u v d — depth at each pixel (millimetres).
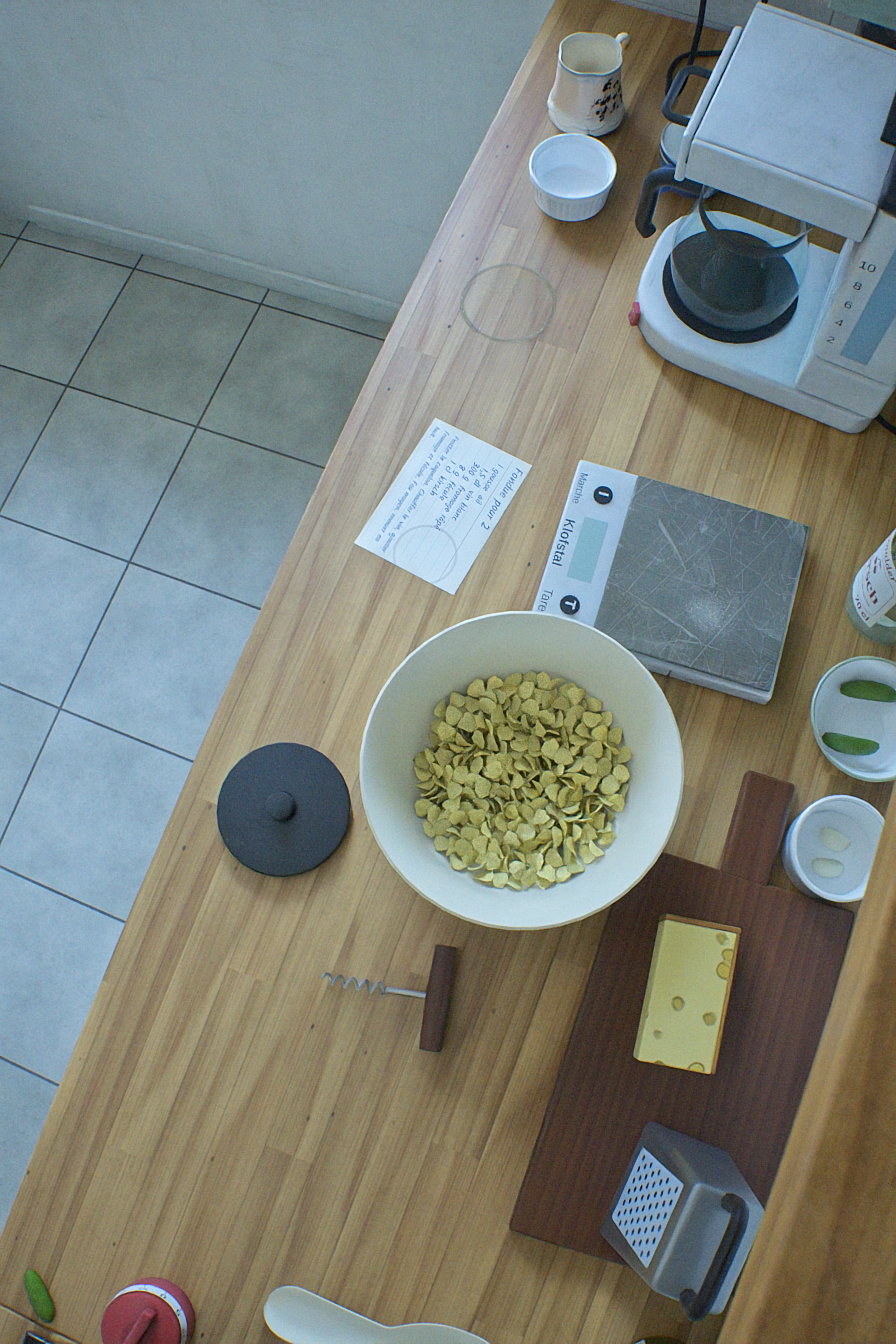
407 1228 819
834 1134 312
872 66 771
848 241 946
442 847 875
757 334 992
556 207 1058
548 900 837
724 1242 599
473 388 1025
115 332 2098
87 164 1912
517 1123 842
